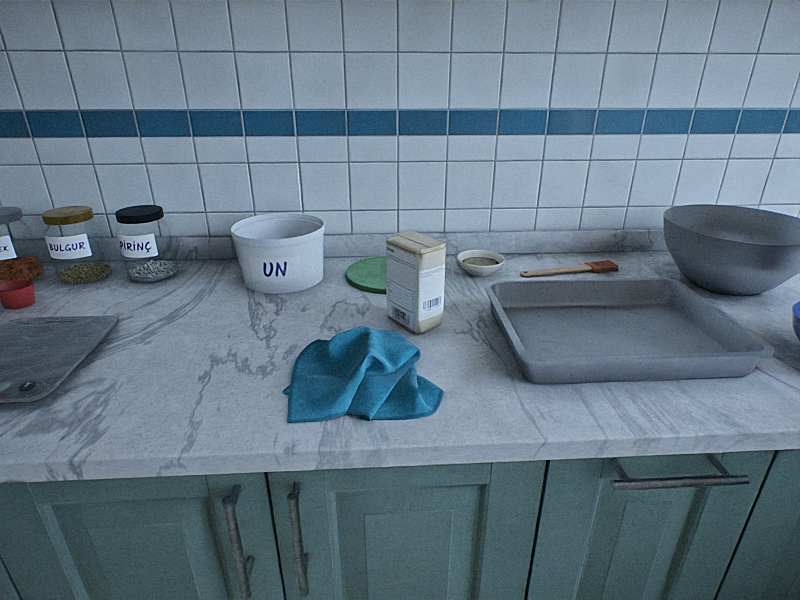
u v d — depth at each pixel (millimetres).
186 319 824
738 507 687
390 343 711
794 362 711
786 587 776
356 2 896
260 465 552
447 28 923
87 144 970
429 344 753
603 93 989
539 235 1095
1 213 916
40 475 539
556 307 862
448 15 914
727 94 1004
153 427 581
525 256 1097
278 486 619
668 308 858
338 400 605
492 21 923
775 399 632
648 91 992
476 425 586
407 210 1065
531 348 738
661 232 1110
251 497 624
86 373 681
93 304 874
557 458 575
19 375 644
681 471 652
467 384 660
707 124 1026
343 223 1069
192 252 1063
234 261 1064
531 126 1006
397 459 560
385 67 944
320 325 807
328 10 899
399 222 1075
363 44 926
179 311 851
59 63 908
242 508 631
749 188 1091
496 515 665
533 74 966
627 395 639
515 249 1106
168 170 1000
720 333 741
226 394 639
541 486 647
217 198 1030
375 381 640
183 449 548
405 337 772
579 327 797
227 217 1048
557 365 639
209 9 887
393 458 559
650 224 1113
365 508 649
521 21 926
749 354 644
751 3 937
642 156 1047
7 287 872
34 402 623
